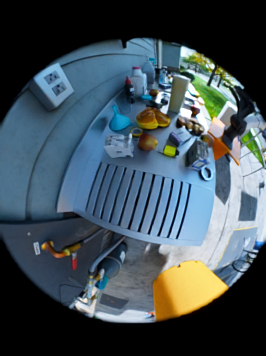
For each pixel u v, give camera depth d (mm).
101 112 279
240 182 914
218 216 887
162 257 870
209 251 752
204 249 788
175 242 218
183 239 217
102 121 311
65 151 213
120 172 291
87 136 266
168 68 1627
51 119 119
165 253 882
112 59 118
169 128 316
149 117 279
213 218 898
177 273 614
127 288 721
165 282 553
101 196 279
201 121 317
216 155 357
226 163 1053
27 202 107
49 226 158
